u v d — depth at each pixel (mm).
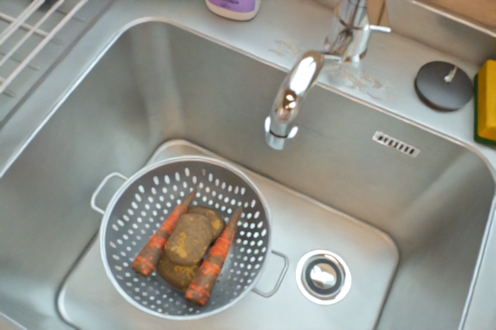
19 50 546
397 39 574
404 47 569
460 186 553
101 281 694
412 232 683
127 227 675
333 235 745
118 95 616
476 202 522
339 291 702
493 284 433
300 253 729
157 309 614
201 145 803
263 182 784
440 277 526
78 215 648
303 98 325
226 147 766
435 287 526
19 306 524
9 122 492
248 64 568
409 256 686
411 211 661
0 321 396
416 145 546
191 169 689
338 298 697
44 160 525
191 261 620
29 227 550
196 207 692
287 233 743
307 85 327
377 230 751
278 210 761
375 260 729
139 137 724
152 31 591
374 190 665
